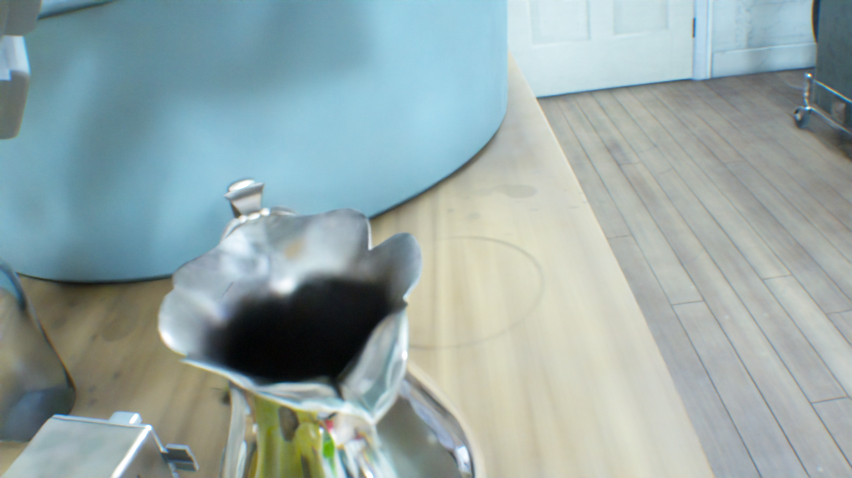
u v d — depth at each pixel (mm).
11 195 319
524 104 492
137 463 199
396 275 126
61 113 284
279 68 295
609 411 221
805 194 1963
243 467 127
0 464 240
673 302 1625
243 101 296
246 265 142
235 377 99
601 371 238
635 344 247
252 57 287
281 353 153
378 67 322
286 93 302
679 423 210
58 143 293
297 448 119
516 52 2945
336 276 143
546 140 427
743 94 2749
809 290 1568
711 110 2645
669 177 2196
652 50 2929
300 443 119
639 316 261
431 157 373
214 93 290
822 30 2117
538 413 226
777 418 1249
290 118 309
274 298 143
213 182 313
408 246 127
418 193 378
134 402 263
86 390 274
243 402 120
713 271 1706
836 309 1489
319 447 119
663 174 2221
